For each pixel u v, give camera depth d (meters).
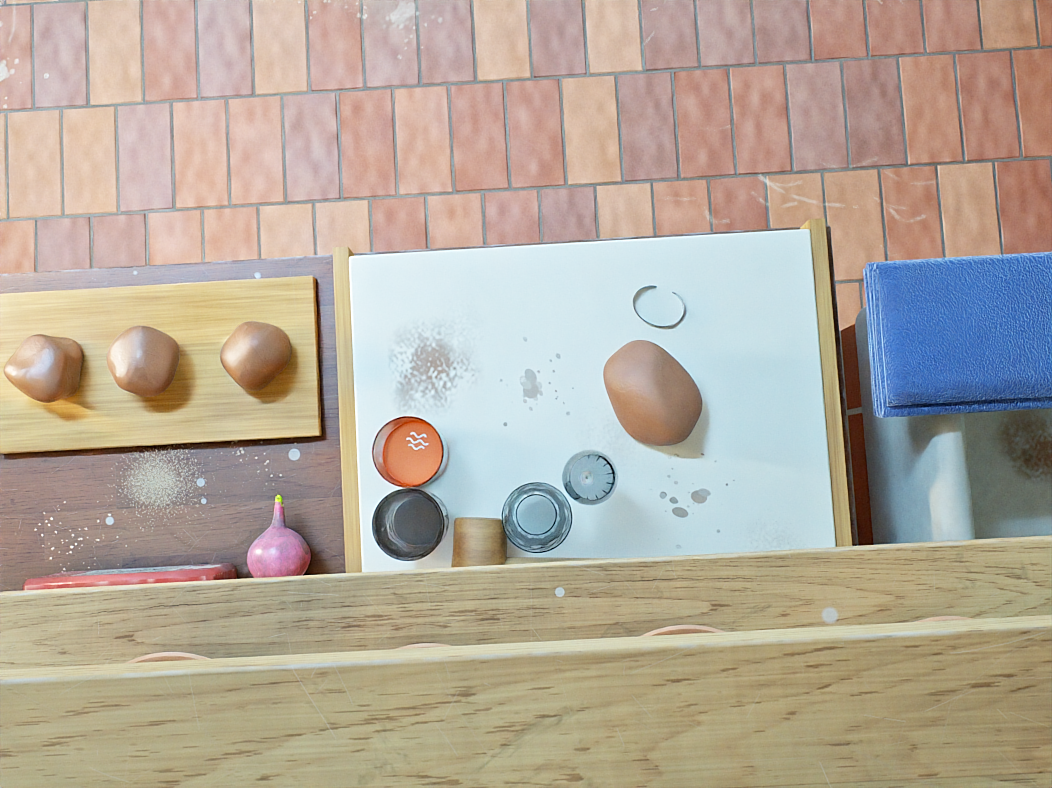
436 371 1.140
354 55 2.050
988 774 0.324
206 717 0.332
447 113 2.036
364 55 2.052
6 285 1.206
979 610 0.661
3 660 0.672
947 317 1.071
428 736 0.329
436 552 1.124
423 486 1.127
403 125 2.036
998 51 2.023
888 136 2.011
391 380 1.141
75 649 0.672
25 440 1.174
